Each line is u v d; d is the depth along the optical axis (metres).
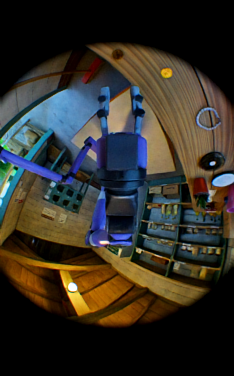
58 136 1.592
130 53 0.071
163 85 0.116
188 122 0.168
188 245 0.968
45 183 2.308
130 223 0.127
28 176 1.466
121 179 0.095
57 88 0.562
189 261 0.896
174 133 0.217
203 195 0.298
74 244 2.601
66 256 2.326
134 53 0.069
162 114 0.182
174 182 1.690
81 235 2.824
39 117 1.148
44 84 0.374
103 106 0.101
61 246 2.310
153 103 0.165
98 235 0.234
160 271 1.116
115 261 2.039
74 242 2.616
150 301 0.831
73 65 0.405
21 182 1.140
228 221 0.332
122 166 0.084
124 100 0.230
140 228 1.792
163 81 0.108
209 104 0.100
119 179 0.095
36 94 0.395
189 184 0.406
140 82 0.127
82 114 1.057
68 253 2.396
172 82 0.102
